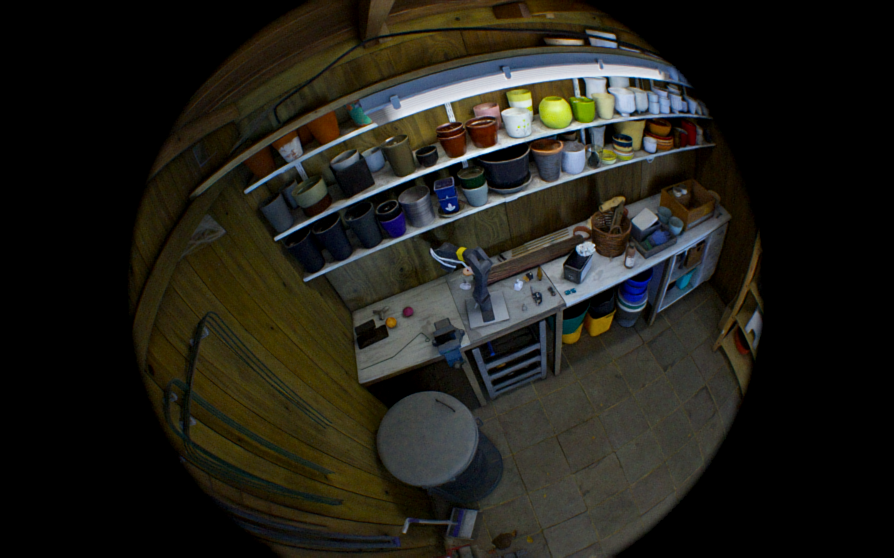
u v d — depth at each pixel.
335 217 1.513
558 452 2.035
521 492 1.902
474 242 2.090
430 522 1.399
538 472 1.975
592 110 1.298
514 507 1.832
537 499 1.827
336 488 1.014
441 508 1.955
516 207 1.984
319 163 1.475
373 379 1.817
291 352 1.202
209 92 0.498
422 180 1.707
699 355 2.073
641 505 1.453
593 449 1.957
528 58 0.746
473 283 2.088
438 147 1.505
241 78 0.659
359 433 1.495
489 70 0.752
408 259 2.045
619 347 2.446
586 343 2.577
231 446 0.609
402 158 1.291
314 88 1.196
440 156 1.419
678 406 1.884
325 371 1.445
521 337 2.194
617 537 1.325
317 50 0.988
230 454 0.585
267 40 0.412
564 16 1.103
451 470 1.318
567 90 1.489
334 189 1.506
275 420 0.889
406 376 2.850
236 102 1.066
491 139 1.328
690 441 1.617
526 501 1.841
